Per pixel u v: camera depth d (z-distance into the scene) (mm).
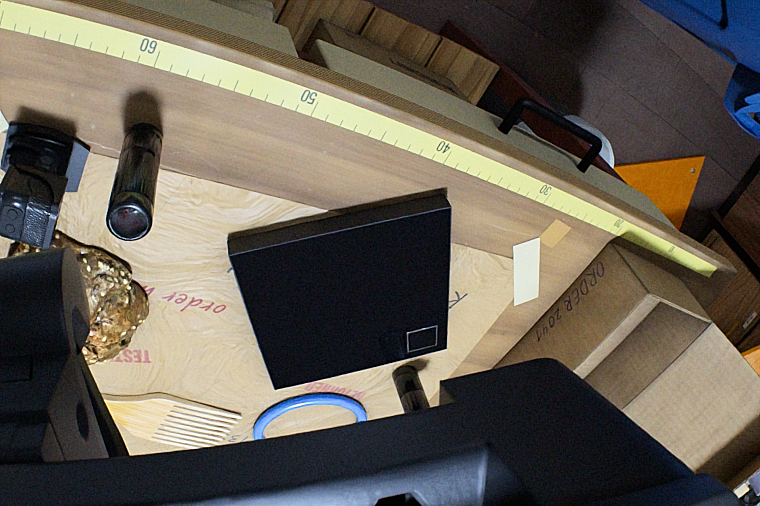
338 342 444
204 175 338
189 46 281
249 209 363
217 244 375
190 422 490
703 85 1476
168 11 328
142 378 445
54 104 276
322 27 809
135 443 505
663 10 998
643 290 433
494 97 1186
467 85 986
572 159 560
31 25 241
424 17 1170
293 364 448
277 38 383
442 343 479
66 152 288
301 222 381
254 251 363
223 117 316
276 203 365
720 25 769
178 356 437
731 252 1760
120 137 304
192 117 310
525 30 1244
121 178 258
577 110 1439
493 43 1251
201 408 480
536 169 402
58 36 251
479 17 1198
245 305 393
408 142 360
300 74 311
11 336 51
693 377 517
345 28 860
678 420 528
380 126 347
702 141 1635
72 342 55
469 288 469
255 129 327
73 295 60
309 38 848
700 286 580
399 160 368
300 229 373
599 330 462
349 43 787
